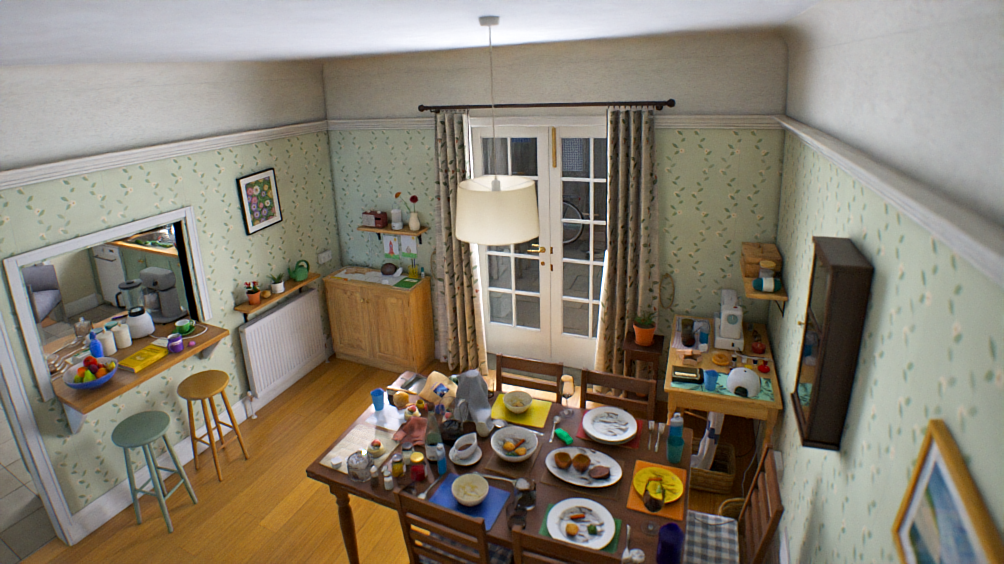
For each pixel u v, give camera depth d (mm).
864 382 1368
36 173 2338
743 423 3354
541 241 4101
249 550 2522
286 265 4079
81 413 2356
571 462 2100
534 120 3664
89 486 2590
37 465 2320
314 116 4313
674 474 2010
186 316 3433
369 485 2081
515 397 2606
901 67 1219
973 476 734
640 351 3294
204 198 3341
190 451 3224
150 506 2796
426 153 4111
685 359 2878
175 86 3096
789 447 2241
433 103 3991
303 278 4077
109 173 2732
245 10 1352
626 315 3516
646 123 3228
